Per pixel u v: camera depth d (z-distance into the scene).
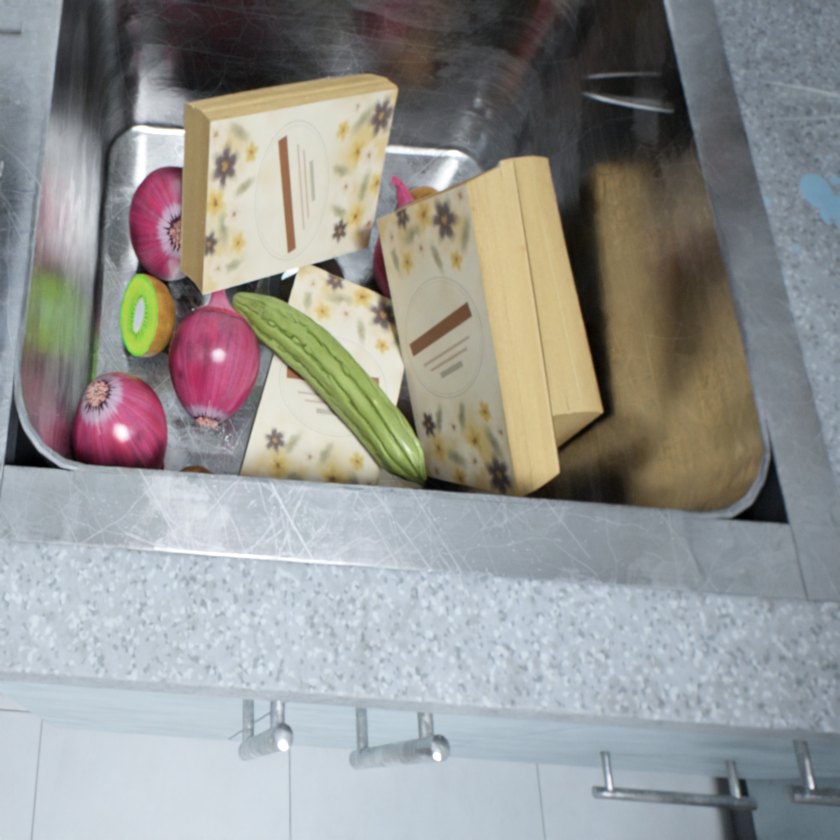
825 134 0.415
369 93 0.520
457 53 0.589
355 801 1.145
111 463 0.483
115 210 0.640
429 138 0.660
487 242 0.438
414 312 0.521
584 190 0.512
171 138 0.666
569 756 0.912
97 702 0.701
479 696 0.314
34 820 1.125
